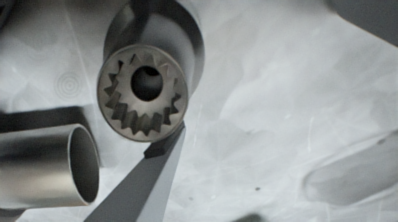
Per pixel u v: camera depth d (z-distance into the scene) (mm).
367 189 111
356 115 86
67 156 80
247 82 82
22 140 85
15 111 106
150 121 63
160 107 62
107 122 57
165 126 56
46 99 99
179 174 121
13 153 84
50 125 109
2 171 85
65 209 162
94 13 73
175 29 52
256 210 134
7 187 87
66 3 72
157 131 58
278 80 80
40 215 173
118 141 110
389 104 81
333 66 75
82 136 103
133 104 62
